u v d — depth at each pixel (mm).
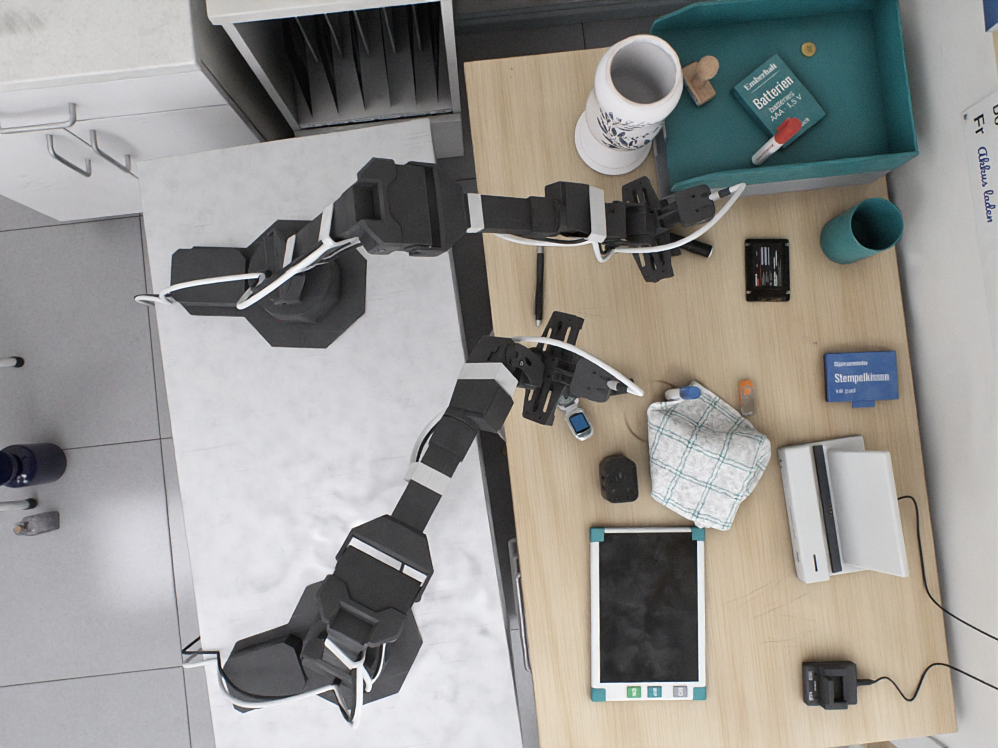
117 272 1888
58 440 1872
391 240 772
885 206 1070
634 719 1127
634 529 1124
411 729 1135
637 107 929
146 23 1120
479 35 1916
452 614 1141
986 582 1063
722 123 1090
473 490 1148
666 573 1121
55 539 1864
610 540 1122
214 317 1155
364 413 1152
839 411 1145
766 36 1095
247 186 1163
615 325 1148
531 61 1162
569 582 1133
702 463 1085
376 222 764
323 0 1082
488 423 822
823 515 1127
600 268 1151
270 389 1152
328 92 1558
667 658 1116
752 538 1137
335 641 799
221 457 1148
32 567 1861
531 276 1150
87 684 1851
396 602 763
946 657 1133
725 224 1154
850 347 1149
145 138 1374
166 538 1865
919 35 1077
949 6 1007
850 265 1153
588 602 1132
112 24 1119
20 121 1249
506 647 1140
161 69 1126
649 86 1056
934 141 1070
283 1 1081
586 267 1151
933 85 1058
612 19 1914
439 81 1561
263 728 1134
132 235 1892
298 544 1144
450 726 1135
